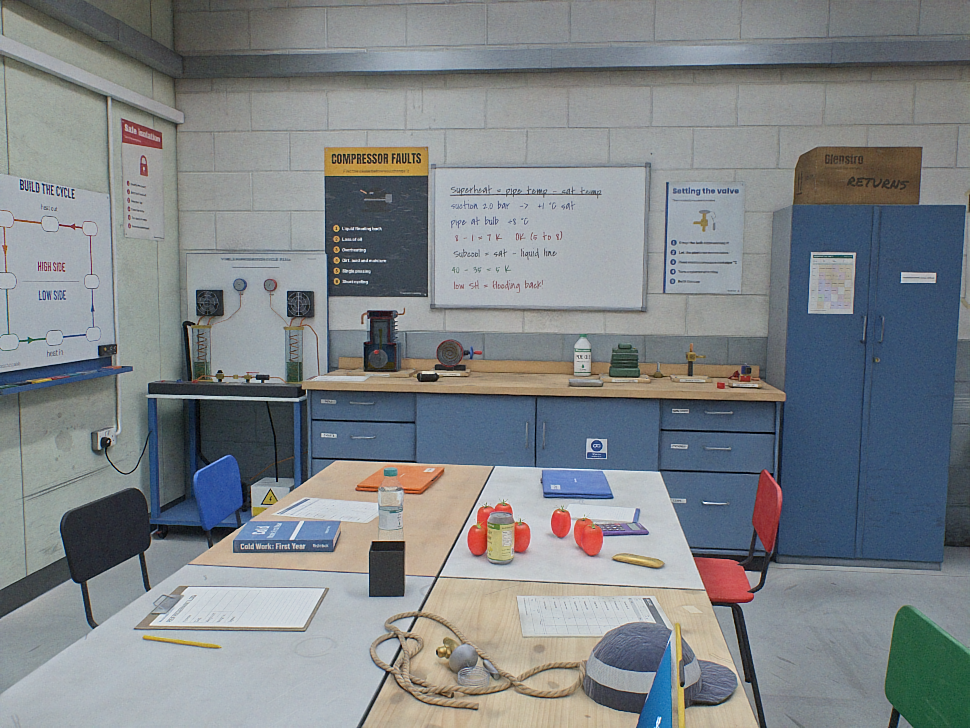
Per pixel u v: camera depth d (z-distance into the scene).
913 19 4.381
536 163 4.668
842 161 4.105
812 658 3.202
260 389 4.403
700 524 4.159
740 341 4.636
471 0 4.625
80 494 4.031
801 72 4.468
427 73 4.663
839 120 4.469
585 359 4.619
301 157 4.814
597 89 4.594
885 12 4.393
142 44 4.310
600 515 2.432
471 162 4.709
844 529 4.228
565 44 4.594
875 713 2.792
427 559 2.051
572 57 4.496
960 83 4.385
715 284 4.618
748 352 4.637
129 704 1.334
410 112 4.720
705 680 1.410
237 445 5.023
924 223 4.049
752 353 4.635
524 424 4.177
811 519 4.242
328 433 4.331
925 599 3.824
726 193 4.565
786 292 4.199
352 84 4.742
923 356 4.107
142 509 2.551
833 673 3.079
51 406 3.797
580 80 4.600
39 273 3.648
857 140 4.469
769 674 3.066
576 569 1.991
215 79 4.828
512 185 4.681
